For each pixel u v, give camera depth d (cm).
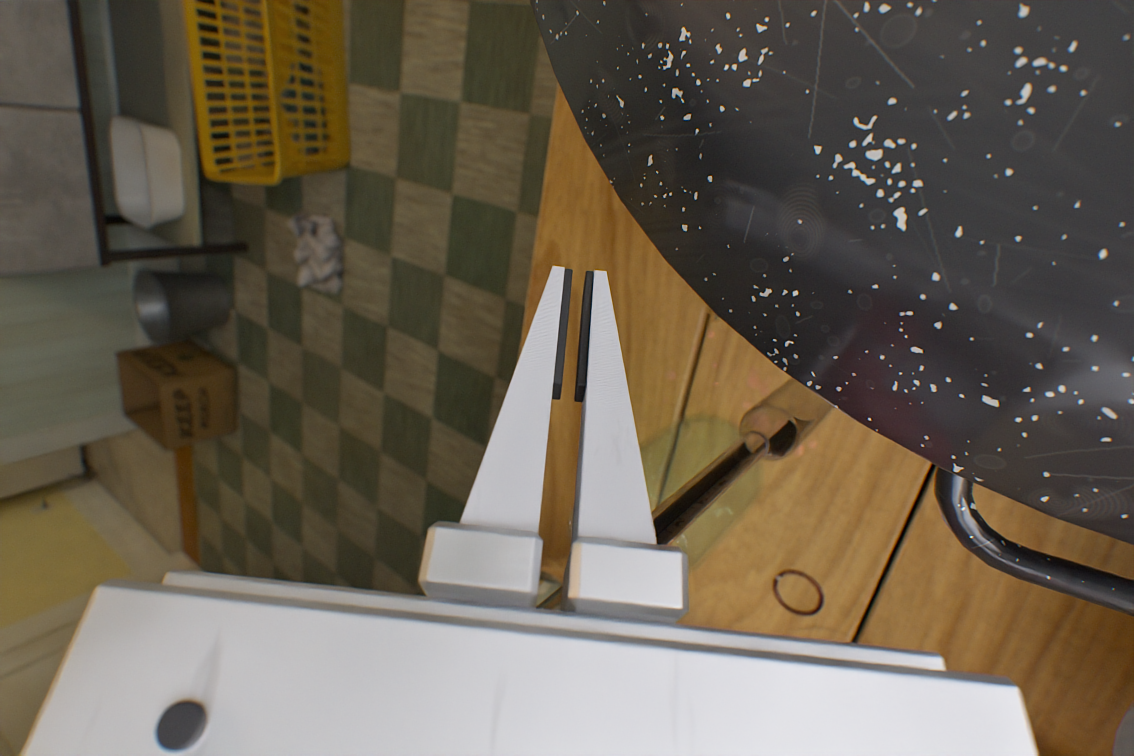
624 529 11.3
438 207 175.3
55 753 8.3
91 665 8.8
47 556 360.2
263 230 231.1
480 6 151.7
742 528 43.7
